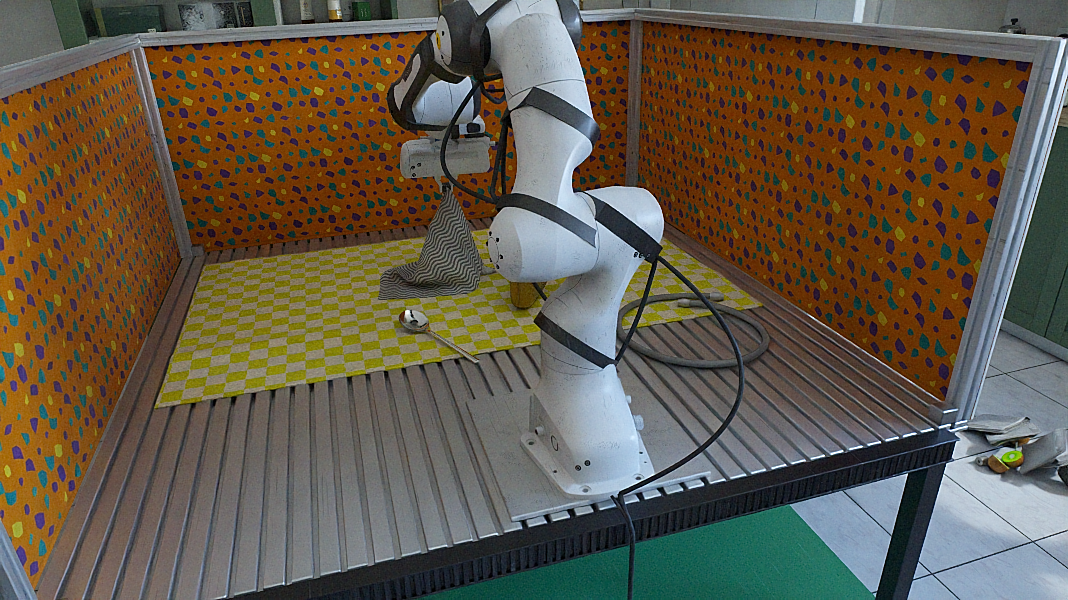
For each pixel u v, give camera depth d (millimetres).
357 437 1131
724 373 1252
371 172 1962
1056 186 2456
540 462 1011
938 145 1081
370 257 1831
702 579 1420
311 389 1270
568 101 893
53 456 950
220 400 1223
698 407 1157
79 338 1104
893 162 1174
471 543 898
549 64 890
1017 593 1632
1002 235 965
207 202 1869
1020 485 1972
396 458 1059
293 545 900
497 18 953
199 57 1726
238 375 1295
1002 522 1843
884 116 1178
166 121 1762
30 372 921
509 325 1446
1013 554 1741
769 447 1069
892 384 1212
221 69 1751
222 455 1088
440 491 987
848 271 1321
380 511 954
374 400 1210
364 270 1745
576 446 954
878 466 1032
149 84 1693
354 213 1995
